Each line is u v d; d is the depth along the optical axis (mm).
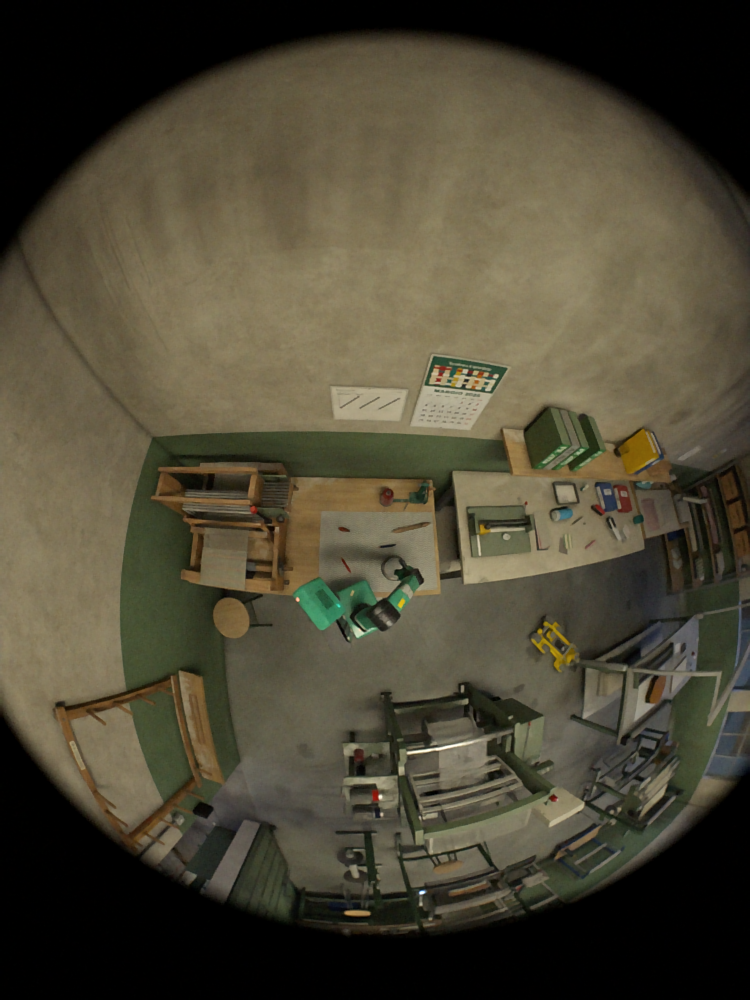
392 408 1121
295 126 144
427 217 407
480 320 703
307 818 1023
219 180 217
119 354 572
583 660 1759
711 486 2106
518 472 1177
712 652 1358
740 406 715
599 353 752
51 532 393
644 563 2644
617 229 299
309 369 882
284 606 2036
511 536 1585
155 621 1004
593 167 160
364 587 1366
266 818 902
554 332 707
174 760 573
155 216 218
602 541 1682
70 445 511
